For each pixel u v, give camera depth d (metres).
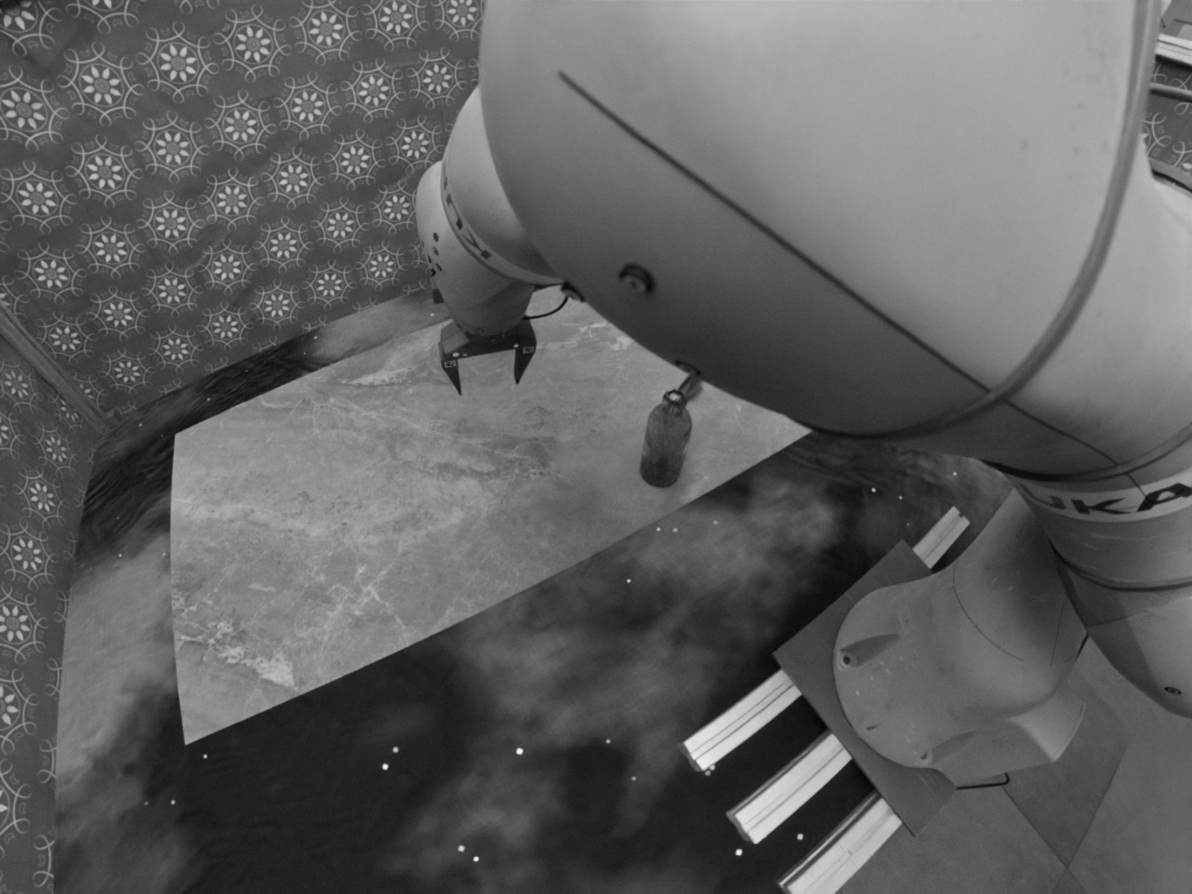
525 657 0.555
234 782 0.412
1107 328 0.059
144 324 0.703
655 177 0.054
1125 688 1.118
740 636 0.580
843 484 0.740
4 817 0.287
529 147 0.064
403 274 0.998
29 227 0.479
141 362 0.742
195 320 0.769
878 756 0.436
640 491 0.719
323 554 0.622
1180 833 0.809
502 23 0.056
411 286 1.031
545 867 0.399
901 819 0.389
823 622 0.545
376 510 0.675
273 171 0.685
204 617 0.537
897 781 0.415
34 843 0.301
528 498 0.703
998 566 0.328
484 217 0.219
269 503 0.668
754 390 0.089
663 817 0.439
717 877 0.394
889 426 0.086
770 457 0.771
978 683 0.327
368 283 0.962
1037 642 0.303
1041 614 0.304
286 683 0.500
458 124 0.209
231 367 0.875
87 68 0.411
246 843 0.372
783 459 0.769
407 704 0.505
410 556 0.632
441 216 0.354
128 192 0.551
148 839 0.350
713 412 0.829
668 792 0.457
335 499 0.682
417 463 0.734
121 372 0.724
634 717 0.514
